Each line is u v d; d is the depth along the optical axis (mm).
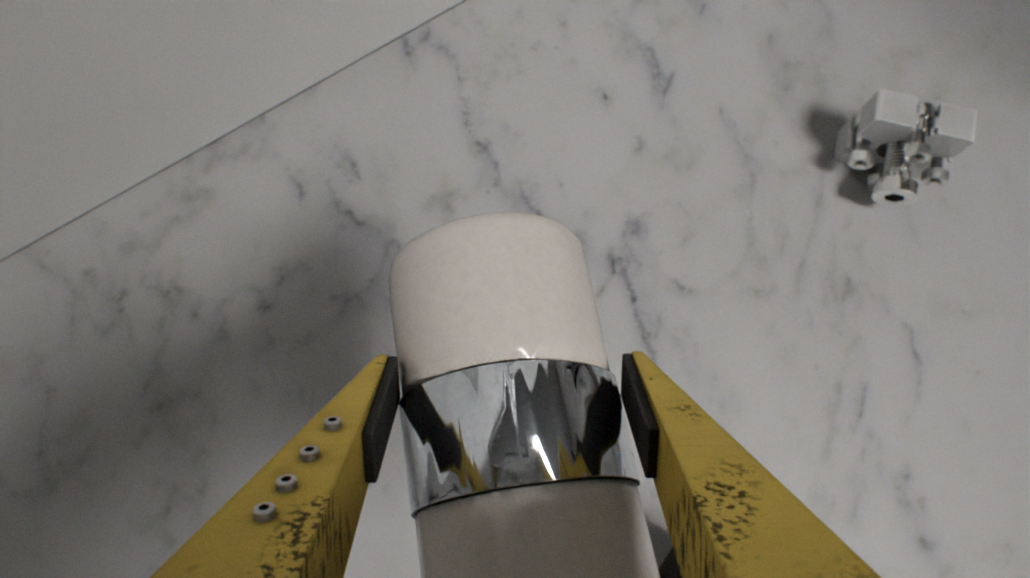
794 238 365
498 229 158
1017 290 363
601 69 383
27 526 320
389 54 380
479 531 135
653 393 142
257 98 356
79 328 341
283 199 359
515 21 387
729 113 380
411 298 159
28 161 302
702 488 111
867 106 345
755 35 391
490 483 137
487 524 135
